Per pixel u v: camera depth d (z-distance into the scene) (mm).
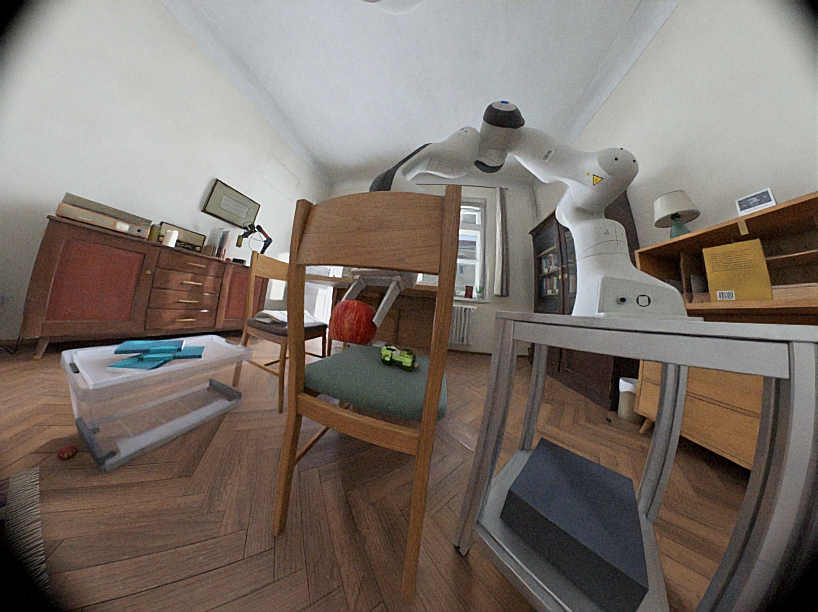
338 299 1150
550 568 117
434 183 2773
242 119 1208
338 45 921
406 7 668
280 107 1456
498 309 2308
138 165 562
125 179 513
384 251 248
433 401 249
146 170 618
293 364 307
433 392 249
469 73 1129
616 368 755
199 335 1117
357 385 330
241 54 811
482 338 2279
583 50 682
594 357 930
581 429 610
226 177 1257
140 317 583
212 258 1056
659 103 509
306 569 148
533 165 366
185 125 762
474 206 2778
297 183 2276
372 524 267
